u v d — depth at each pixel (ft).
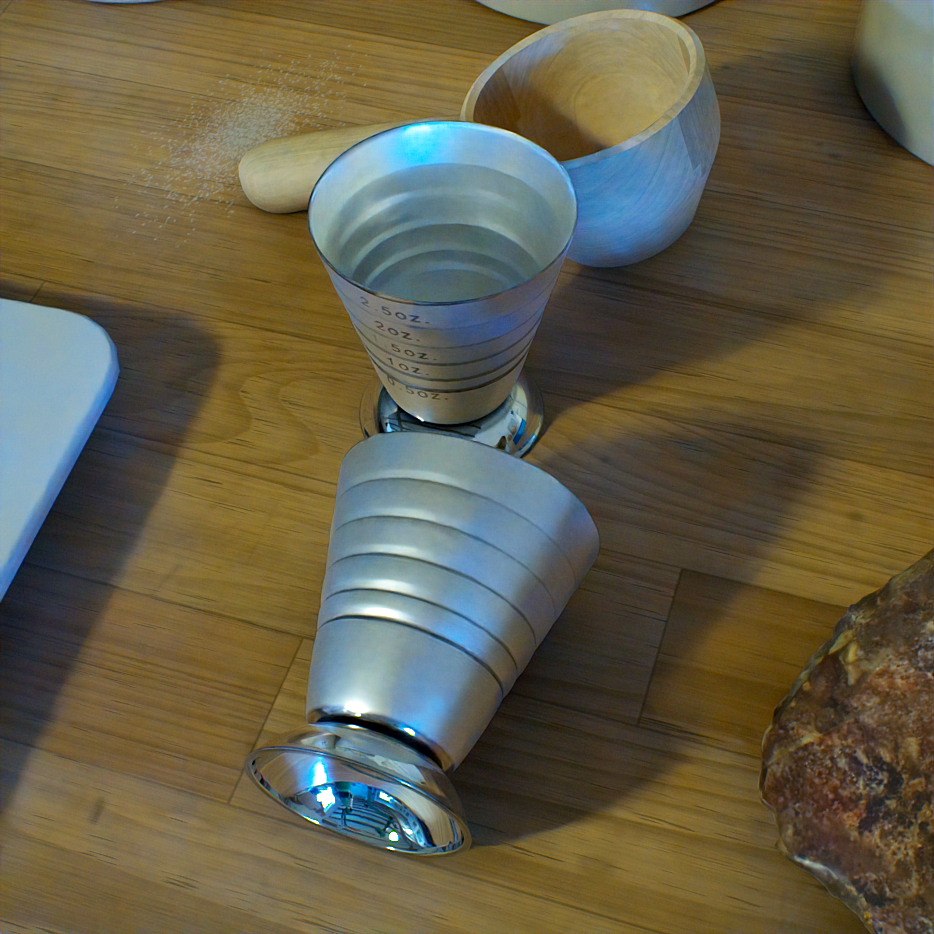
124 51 1.547
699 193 1.264
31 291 1.338
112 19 1.582
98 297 1.331
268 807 1.026
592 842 1.004
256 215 1.390
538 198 1.119
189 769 1.046
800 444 1.206
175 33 1.563
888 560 1.135
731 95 1.475
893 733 0.939
